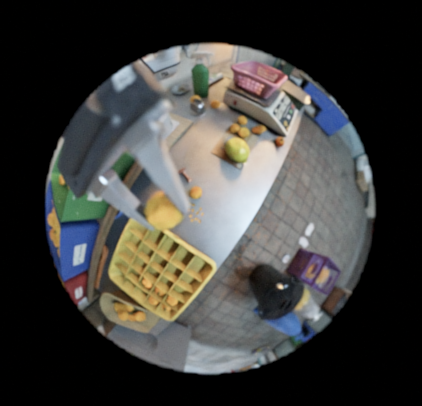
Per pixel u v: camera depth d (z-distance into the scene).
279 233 1.192
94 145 0.052
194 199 0.384
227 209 0.382
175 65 0.129
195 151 0.393
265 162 0.392
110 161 0.074
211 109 0.404
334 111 0.703
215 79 0.397
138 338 0.541
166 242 0.373
